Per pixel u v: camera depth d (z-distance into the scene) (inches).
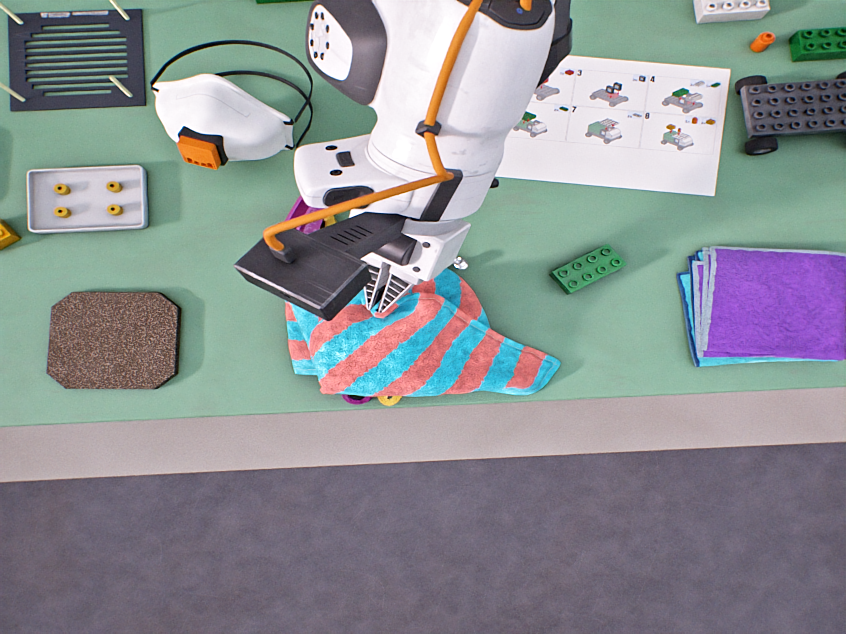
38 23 29.76
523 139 29.23
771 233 28.78
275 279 17.27
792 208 28.90
